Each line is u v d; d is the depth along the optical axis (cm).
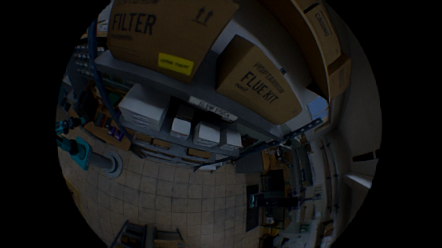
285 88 25.1
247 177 236.8
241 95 29.3
